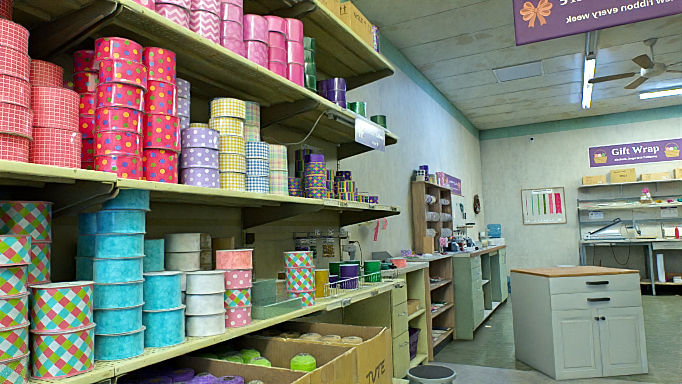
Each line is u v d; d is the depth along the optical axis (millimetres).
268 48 1838
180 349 1295
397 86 4996
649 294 7341
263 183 1718
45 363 1022
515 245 8904
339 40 2663
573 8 3077
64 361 1032
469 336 4739
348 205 2329
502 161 9129
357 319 3256
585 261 7671
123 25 1349
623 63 5753
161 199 1677
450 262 4848
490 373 3601
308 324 2012
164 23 1330
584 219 8380
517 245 8887
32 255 1117
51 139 1074
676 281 7132
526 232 8828
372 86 4343
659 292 7514
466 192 7846
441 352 4278
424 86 5962
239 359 1608
